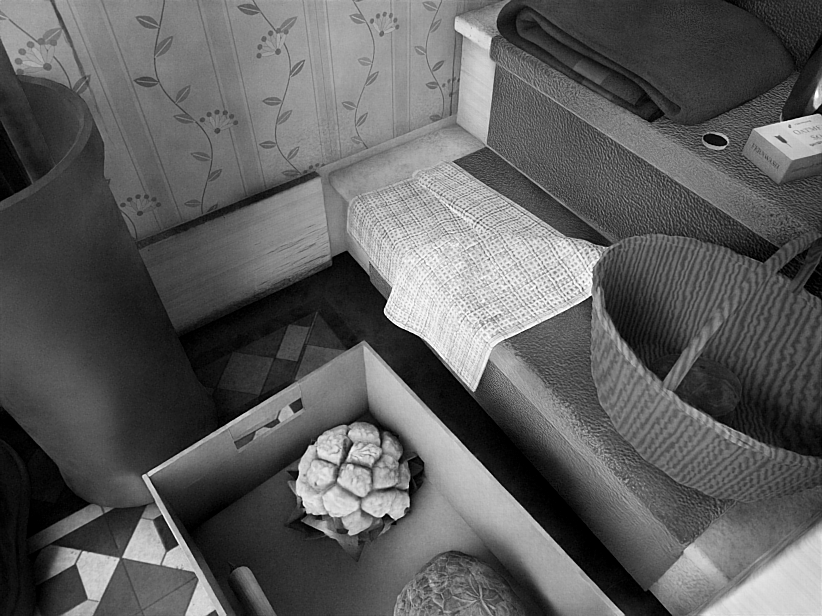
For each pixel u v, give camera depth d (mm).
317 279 1100
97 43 685
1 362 576
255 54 799
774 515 638
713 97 724
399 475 769
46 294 541
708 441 553
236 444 892
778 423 681
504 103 957
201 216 907
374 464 754
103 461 733
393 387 782
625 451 678
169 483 710
